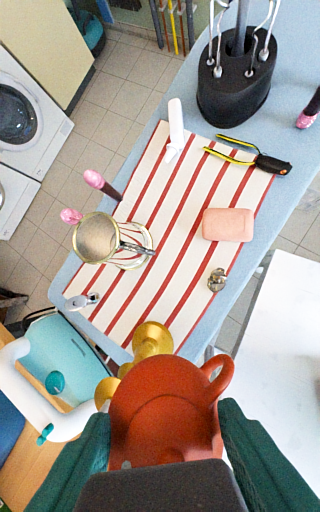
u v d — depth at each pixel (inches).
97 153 60.34
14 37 43.21
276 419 17.18
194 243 14.54
